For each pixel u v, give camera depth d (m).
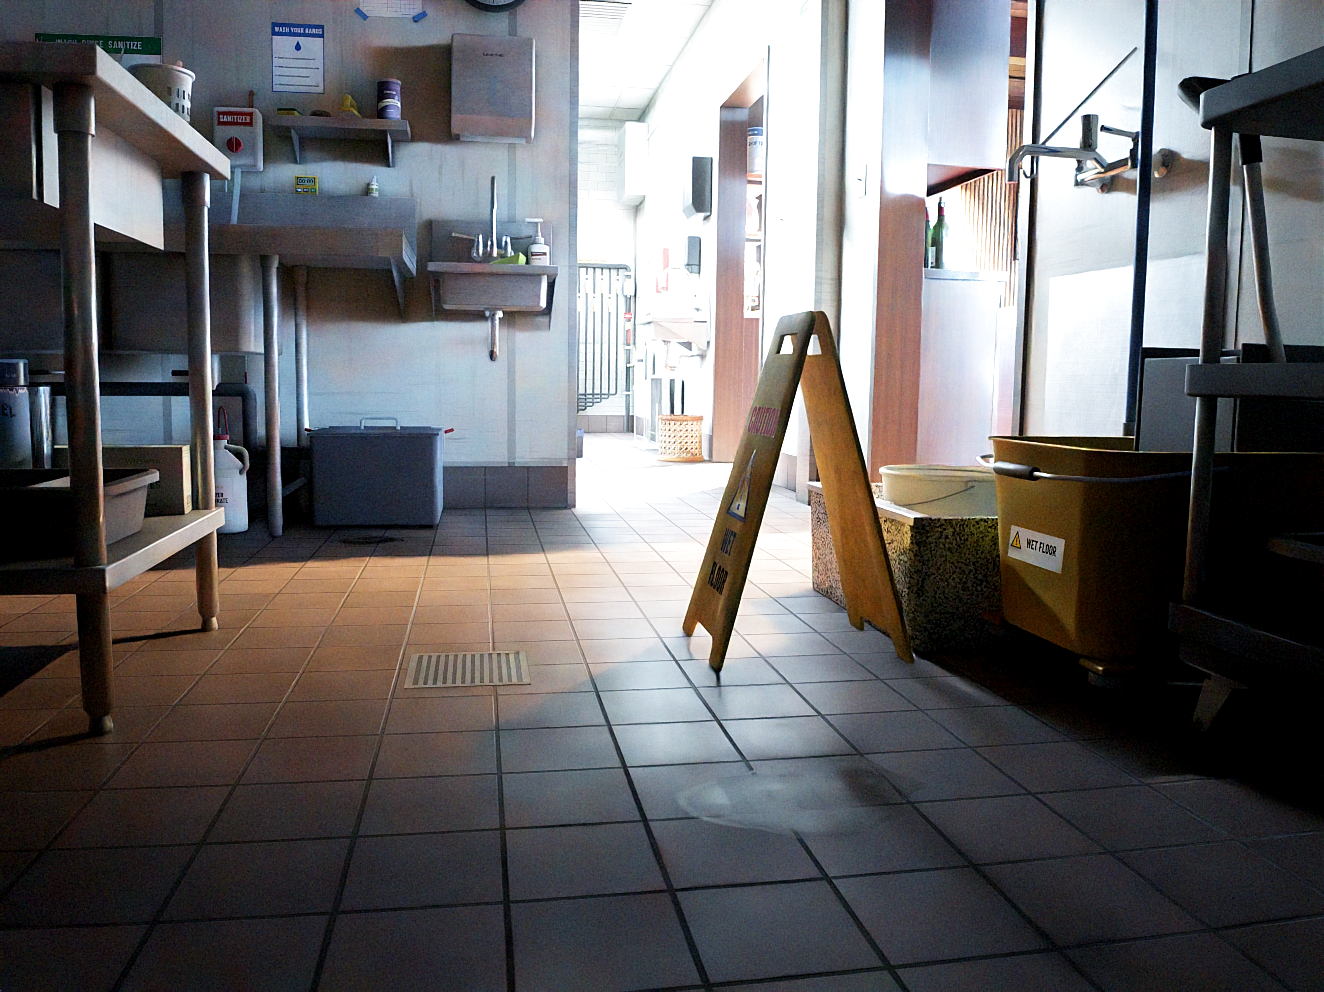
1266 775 1.254
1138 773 1.263
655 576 2.513
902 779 1.242
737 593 1.691
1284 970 0.825
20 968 0.803
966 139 3.562
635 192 8.244
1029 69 2.493
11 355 3.415
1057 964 0.840
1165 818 1.129
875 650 1.846
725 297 5.884
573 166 3.671
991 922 0.909
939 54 3.510
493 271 3.287
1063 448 1.477
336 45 3.486
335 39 3.483
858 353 3.701
